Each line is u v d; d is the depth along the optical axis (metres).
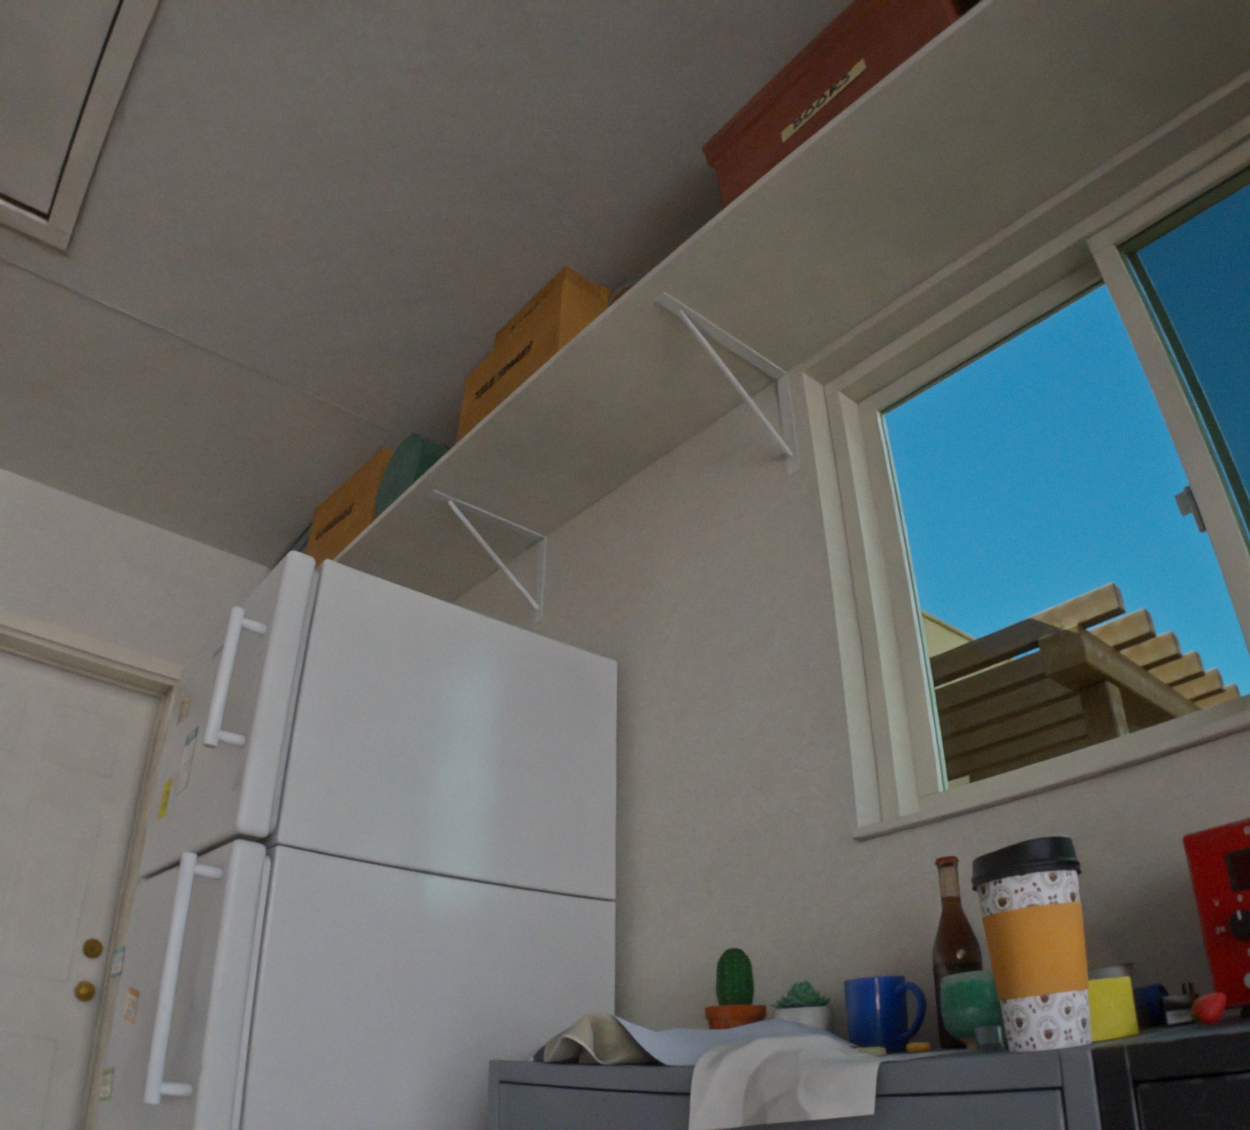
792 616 1.517
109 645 2.817
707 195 1.940
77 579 2.838
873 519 1.590
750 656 1.563
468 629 1.594
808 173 1.344
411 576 2.455
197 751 1.504
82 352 2.312
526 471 2.037
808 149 1.305
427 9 1.539
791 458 1.652
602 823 1.612
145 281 2.102
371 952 1.226
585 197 1.945
